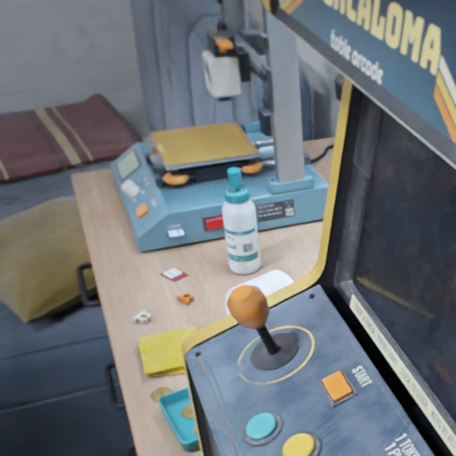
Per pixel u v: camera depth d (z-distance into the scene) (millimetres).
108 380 1284
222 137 1178
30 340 1508
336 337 600
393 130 538
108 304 970
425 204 506
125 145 2279
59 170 2139
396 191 542
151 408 814
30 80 2600
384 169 557
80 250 1594
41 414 1567
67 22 2548
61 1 2505
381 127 555
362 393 549
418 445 502
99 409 1623
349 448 515
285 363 592
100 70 2678
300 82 1428
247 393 581
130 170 1194
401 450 502
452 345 490
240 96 1259
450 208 477
